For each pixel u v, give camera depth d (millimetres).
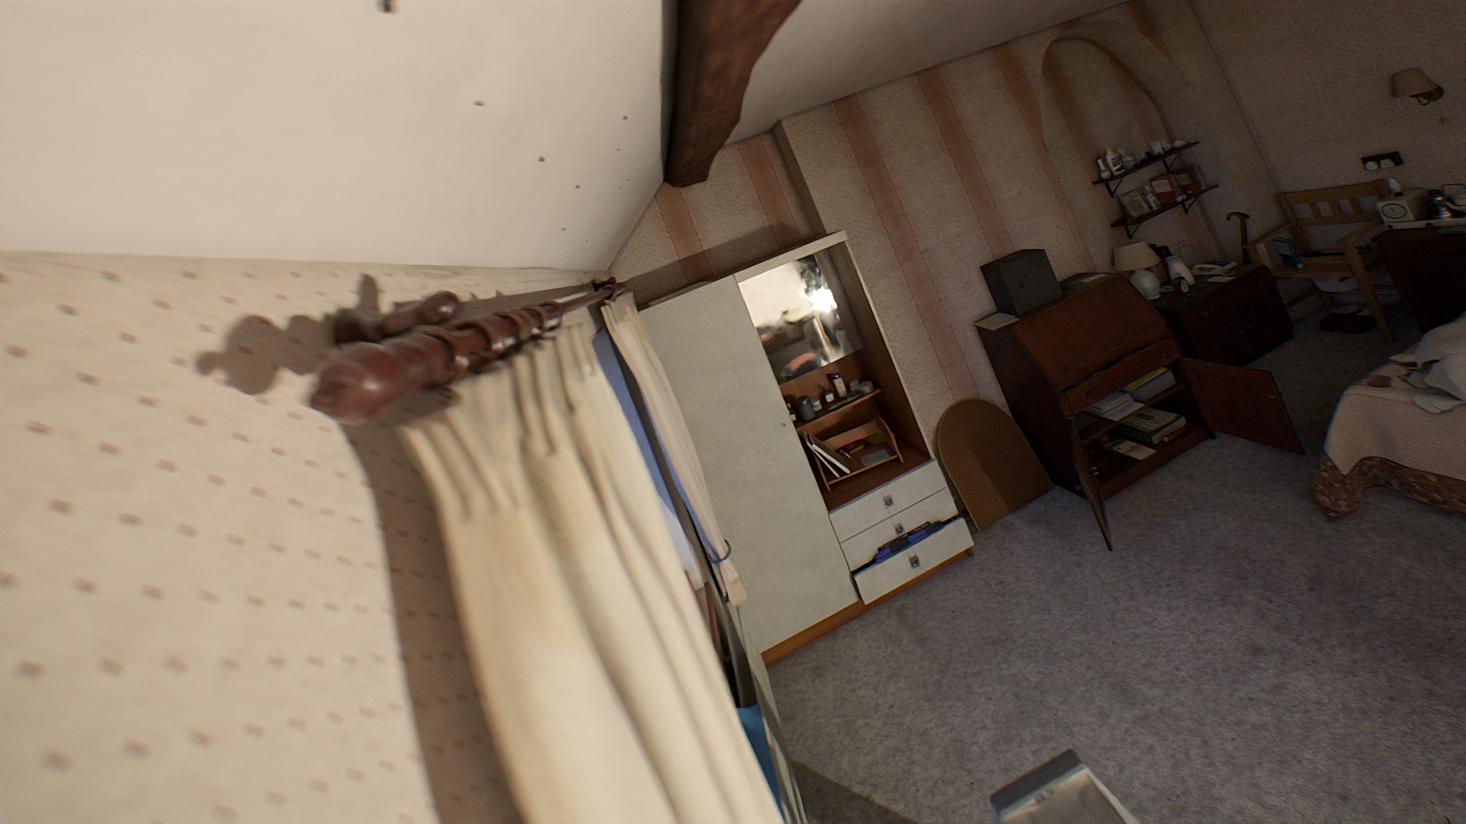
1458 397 1544
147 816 197
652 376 1741
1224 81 3379
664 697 456
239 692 248
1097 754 1453
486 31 487
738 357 2345
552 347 604
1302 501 1979
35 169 217
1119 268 3277
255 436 314
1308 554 1769
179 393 277
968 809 1445
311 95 336
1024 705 1664
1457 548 1589
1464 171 2518
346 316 436
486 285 843
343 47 339
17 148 207
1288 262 3084
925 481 2396
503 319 589
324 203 407
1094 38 3548
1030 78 3152
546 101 721
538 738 322
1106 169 3360
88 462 224
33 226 228
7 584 184
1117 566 2036
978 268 2939
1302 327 3126
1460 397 1536
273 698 263
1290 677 1445
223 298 329
